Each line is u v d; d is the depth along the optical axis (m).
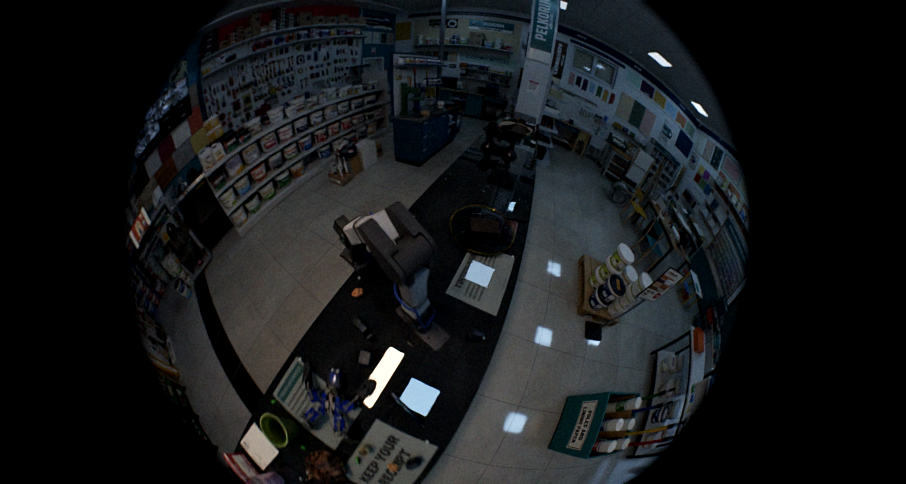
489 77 4.851
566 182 3.440
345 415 0.386
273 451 0.174
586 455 0.356
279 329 1.340
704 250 1.376
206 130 1.038
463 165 1.358
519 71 4.390
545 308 1.692
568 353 1.358
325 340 0.549
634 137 3.557
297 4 1.229
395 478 0.244
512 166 1.425
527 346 1.446
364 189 2.780
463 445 0.874
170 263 0.772
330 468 0.192
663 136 2.647
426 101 3.377
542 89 2.600
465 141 4.230
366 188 2.798
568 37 2.686
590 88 3.538
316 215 2.373
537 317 1.632
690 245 2.060
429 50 4.955
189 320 0.897
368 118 3.721
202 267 1.424
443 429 0.390
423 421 0.407
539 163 3.676
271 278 1.680
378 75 3.379
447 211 1.013
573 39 2.646
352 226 0.417
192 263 1.288
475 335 0.553
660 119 2.396
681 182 2.722
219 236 1.849
